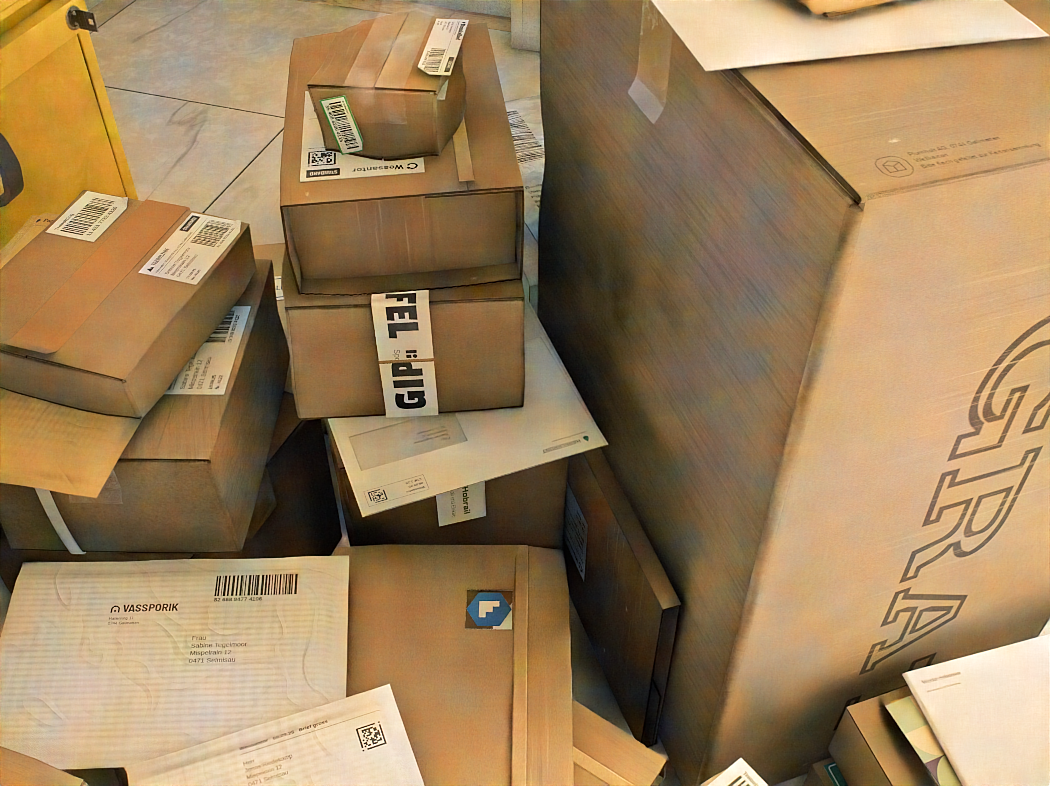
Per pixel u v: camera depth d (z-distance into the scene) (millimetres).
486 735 869
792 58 610
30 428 884
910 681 874
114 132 1261
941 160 543
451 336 910
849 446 675
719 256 685
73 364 857
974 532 814
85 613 903
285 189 832
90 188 1243
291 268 859
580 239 954
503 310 894
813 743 1010
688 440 815
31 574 928
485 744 863
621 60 765
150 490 904
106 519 935
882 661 925
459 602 961
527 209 1190
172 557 969
